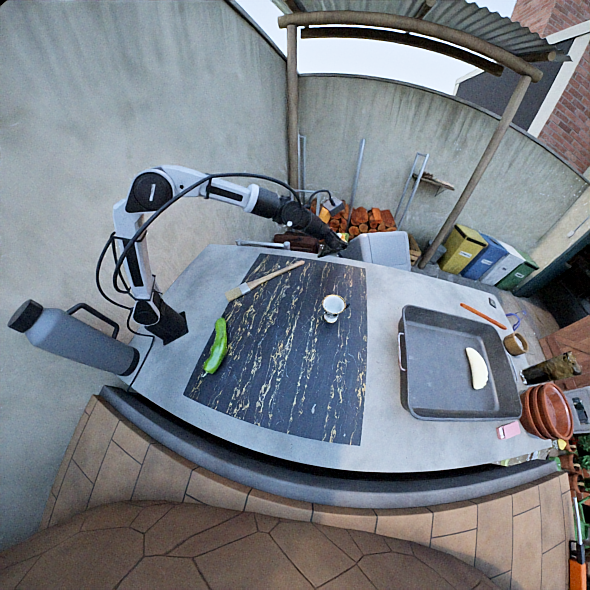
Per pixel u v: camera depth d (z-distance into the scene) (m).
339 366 0.353
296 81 0.669
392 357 0.368
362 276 0.534
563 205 0.803
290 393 0.315
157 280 0.439
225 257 0.586
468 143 0.925
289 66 0.571
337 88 0.873
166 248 0.448
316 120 1.159
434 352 0.372
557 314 1.540
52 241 0.133
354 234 1.833
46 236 0.120
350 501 0.189
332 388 0.323
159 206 0.162
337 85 0.850
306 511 0.165
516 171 0.885
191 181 0.174
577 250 0.798
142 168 0.271
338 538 0.124
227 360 0.349
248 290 0.467
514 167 0.869
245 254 0.597
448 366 0.346
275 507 0.166
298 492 0.200
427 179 1.240
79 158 0.125
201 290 0.481
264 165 0.915
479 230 1.612
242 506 0.162
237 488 0.184
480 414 0.256
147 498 0.134
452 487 0.183
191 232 0.541
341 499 0.192
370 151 1.326
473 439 0.233
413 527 0.134
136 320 0.261
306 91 0.928
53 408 0.132
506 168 0.920
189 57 0.183
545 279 1.352
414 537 0.122
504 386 0.269
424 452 0.234
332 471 0.305
